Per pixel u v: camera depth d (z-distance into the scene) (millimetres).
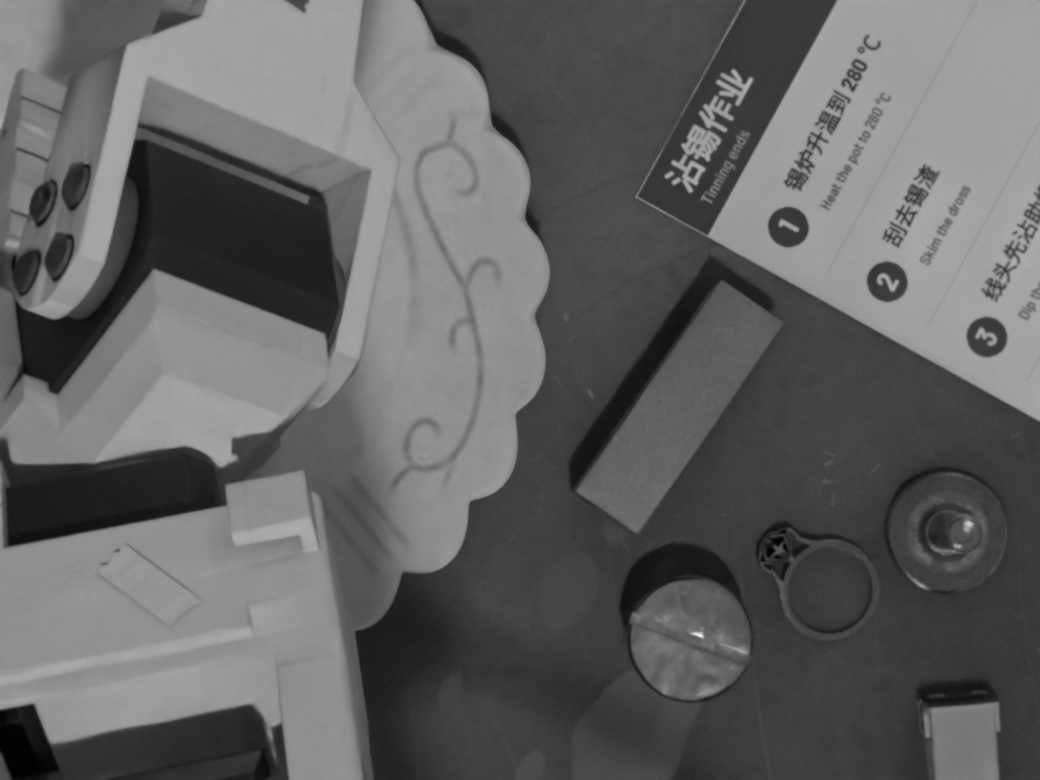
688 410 576
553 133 600
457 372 580
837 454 599
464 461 576
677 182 600
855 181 600
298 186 418
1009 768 597
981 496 595
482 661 597
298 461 585
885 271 599
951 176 600
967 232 600
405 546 575
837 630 597
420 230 584
